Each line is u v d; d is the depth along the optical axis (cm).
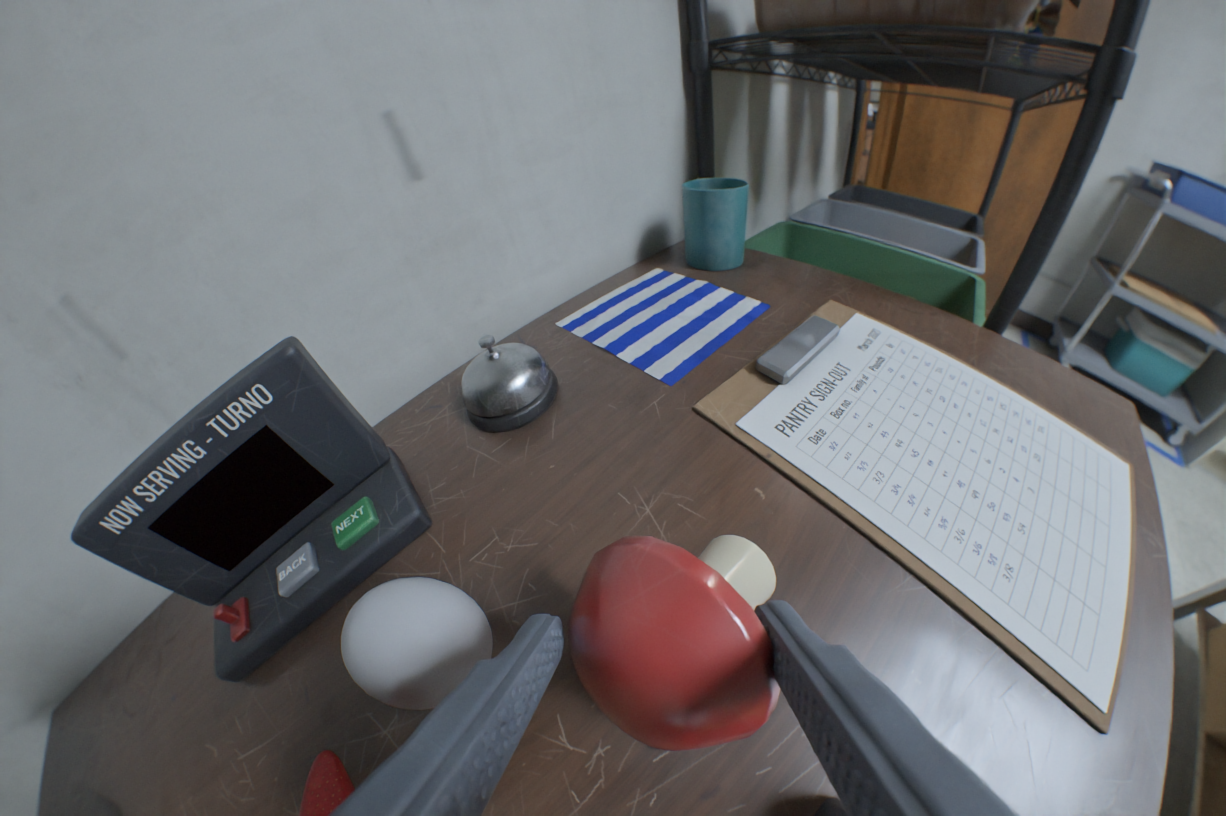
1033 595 10.6
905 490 16.7
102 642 15.6
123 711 12.4
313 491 19.8
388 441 28.8
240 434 15.1
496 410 25.3
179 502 13.3
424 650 11.4
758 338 29.1
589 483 22.2
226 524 16.0
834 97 58.5
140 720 12.2
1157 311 47.9
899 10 15.8
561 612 16.9
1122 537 9.7
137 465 11.4
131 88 7.4
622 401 26.7
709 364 27.8
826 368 24.5
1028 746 6.9
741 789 10.0
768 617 9.0
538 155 28.7
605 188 35.7
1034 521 12.8
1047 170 71.8
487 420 26.2
